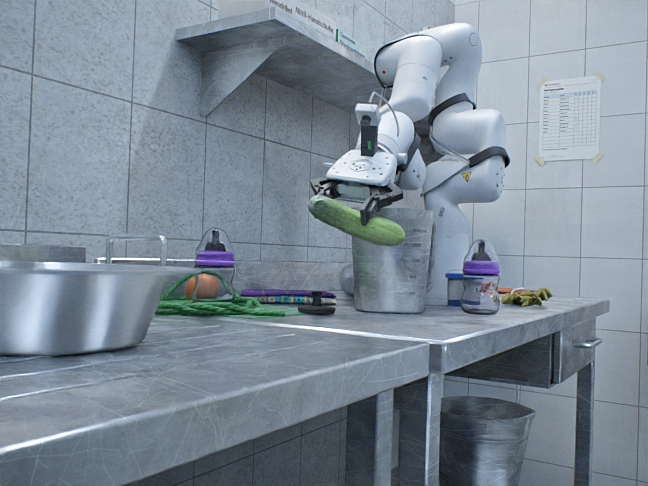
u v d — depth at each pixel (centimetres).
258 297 123.2
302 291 133.2
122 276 56.8
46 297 53.3
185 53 128.7
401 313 109.5
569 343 144.4
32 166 100.8
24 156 99.6
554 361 137.9
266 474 154.2
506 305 139.2
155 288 61.8
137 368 51.4
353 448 70.5
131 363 53.6
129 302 58.6
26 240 100.2
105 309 56.6
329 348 66.0
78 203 108.1
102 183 112.2
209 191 135.4
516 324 100.5
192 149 130.9
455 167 133.5
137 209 119.0
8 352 54.1
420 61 124.9
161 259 75.2
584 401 177.2
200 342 67.3
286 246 159.5
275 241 155.6
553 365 138.1
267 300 123.1
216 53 130.4
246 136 145.5
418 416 79.3
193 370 51.4
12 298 52.5
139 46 118.6
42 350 54.7
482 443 165.3
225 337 71.9
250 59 125.5
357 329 84.1
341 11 179.9
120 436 35.8
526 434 171.5
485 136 130.7
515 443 167.4
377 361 62.3
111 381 46.0
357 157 107.0
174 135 126.6
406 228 108.5
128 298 58.3
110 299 56.7
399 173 113.4
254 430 46.1
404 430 80.3
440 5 241.2
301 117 164.1
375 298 109.6
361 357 60.8
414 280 109.9
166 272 57.2
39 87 101.6
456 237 133.8
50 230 103.7
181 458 39.9
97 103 111.0
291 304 122.5
